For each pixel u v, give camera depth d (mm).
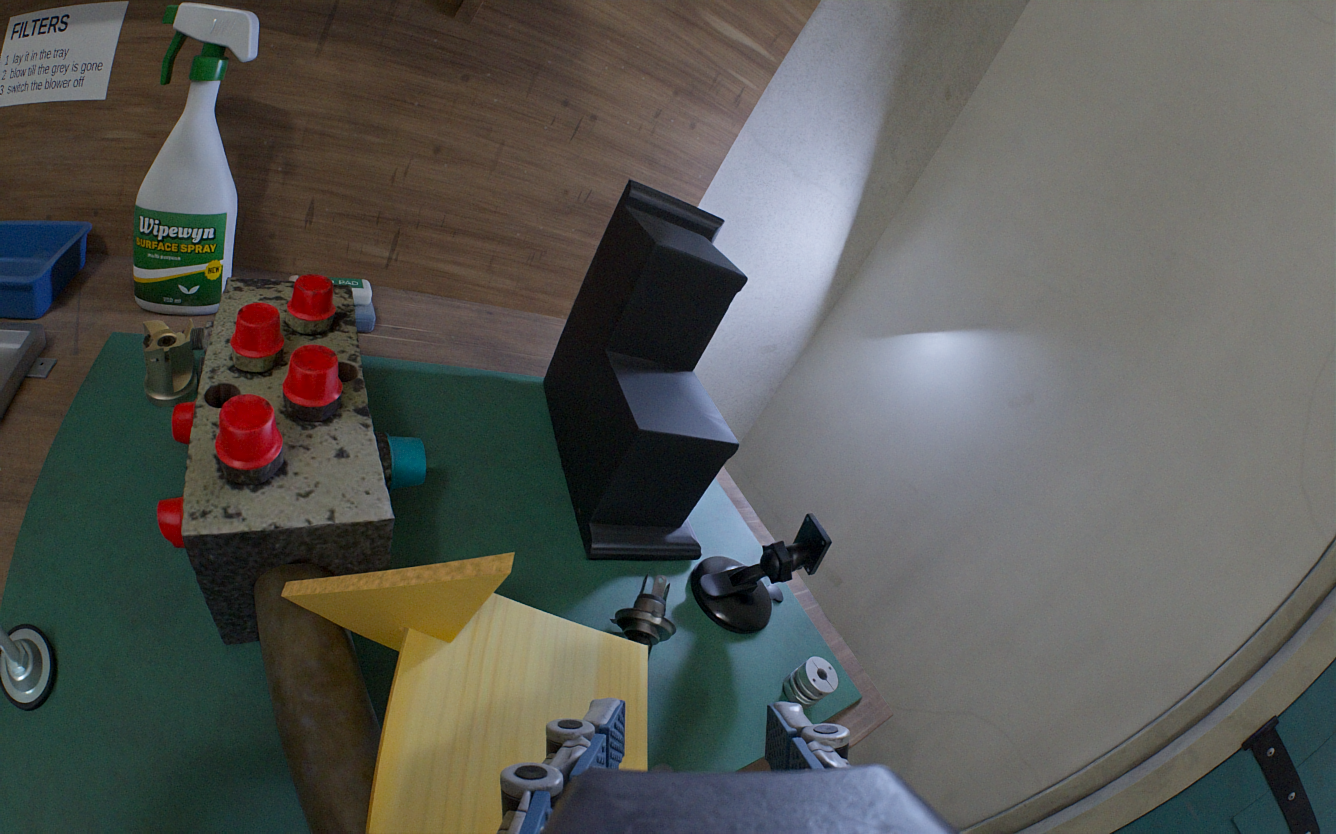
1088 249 582
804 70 573
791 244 796
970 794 640
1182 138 427
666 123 540
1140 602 499
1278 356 350
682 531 415
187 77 228
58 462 145
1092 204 569
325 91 332
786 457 1034
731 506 517
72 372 185
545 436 455
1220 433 427
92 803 61
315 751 126
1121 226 535
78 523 141
